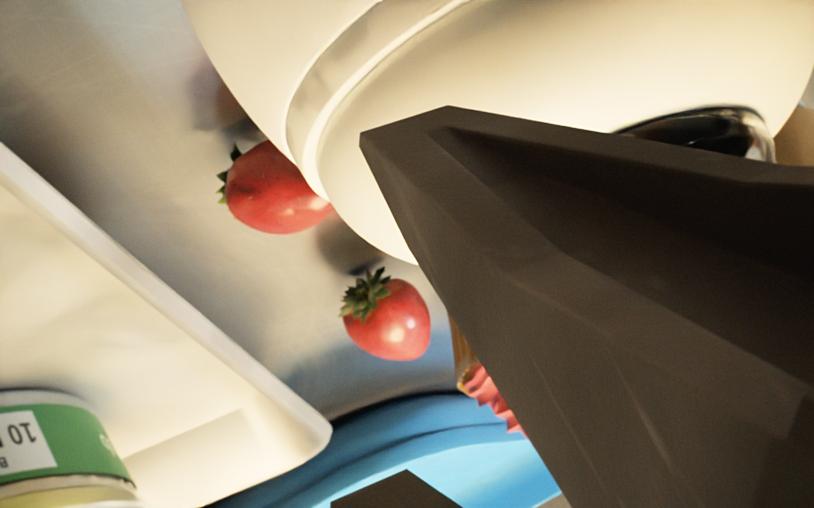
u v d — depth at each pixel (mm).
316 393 621
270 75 234
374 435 651
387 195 162
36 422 493
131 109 383
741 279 147
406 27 217
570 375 124
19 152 381
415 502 197
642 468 113
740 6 220
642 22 214
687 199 152
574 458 124
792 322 141
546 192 160
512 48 214
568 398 125
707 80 222
